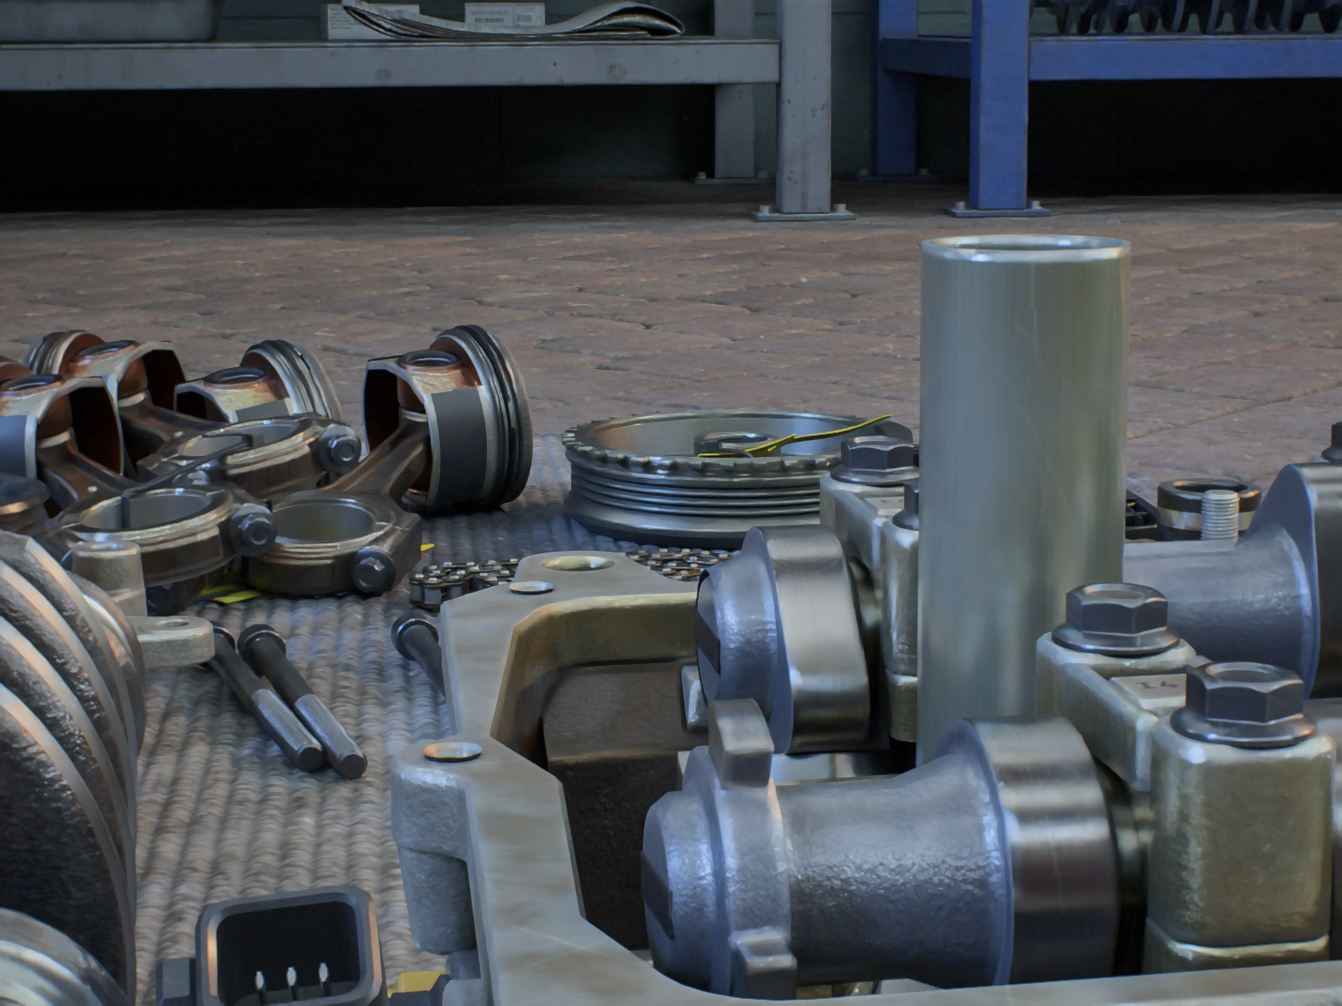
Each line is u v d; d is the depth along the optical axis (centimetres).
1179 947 26.1
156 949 58.2
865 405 141.7
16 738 40.3
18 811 40.4
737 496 100.1
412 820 32.3
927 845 27.0
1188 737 25.9
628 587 42.3
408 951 57.8
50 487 95.6
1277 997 24.6
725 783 26.6
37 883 40.7
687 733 40.7
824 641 37.0
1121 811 27.4
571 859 28.8
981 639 32.5
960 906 26.9
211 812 67.9
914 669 36.6
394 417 111.1
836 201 295.4
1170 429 133.1
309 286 206.3
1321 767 25.8
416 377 105.7
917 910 26.9
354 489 100.2
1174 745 25.9
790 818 27.1
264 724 74.1
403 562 93.8
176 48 259.7
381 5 304.7
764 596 37.7
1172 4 282.7
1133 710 27.2
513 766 32.3
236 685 77.7
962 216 270.8
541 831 29.7
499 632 39.3
